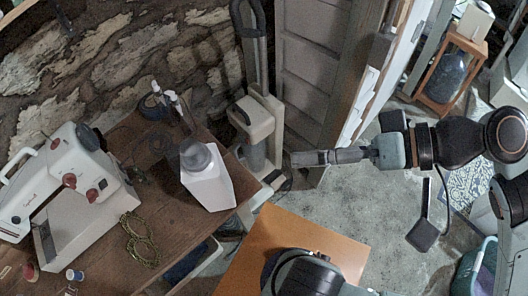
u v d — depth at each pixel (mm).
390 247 1037
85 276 420
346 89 661
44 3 370
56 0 364
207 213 522
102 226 470
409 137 165
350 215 1181
